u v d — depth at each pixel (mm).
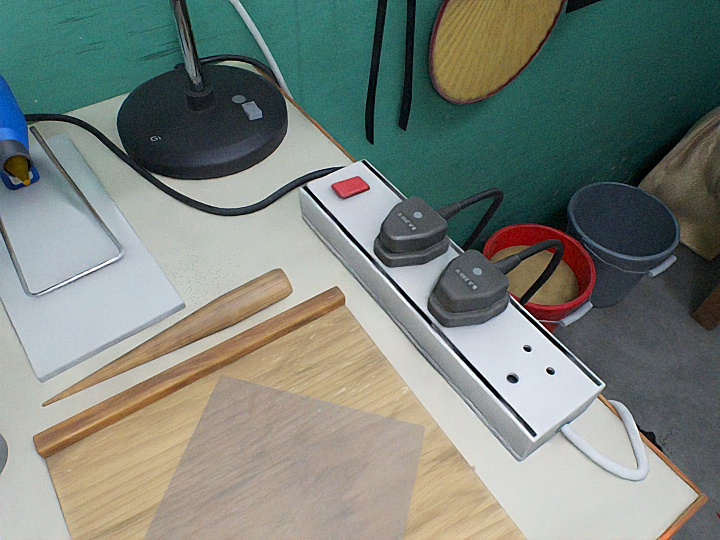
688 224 1494
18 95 502
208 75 535
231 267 425
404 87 721
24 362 370
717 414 1198
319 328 380
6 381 361
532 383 335
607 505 326
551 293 1167
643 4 1023
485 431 352
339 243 415
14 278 403
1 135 303
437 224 375
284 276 393
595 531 317
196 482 314
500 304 357
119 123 495
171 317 396
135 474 316
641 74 1205
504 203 1225
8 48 473
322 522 303
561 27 920
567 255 1216
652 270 1196
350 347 372
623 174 1542
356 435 334
